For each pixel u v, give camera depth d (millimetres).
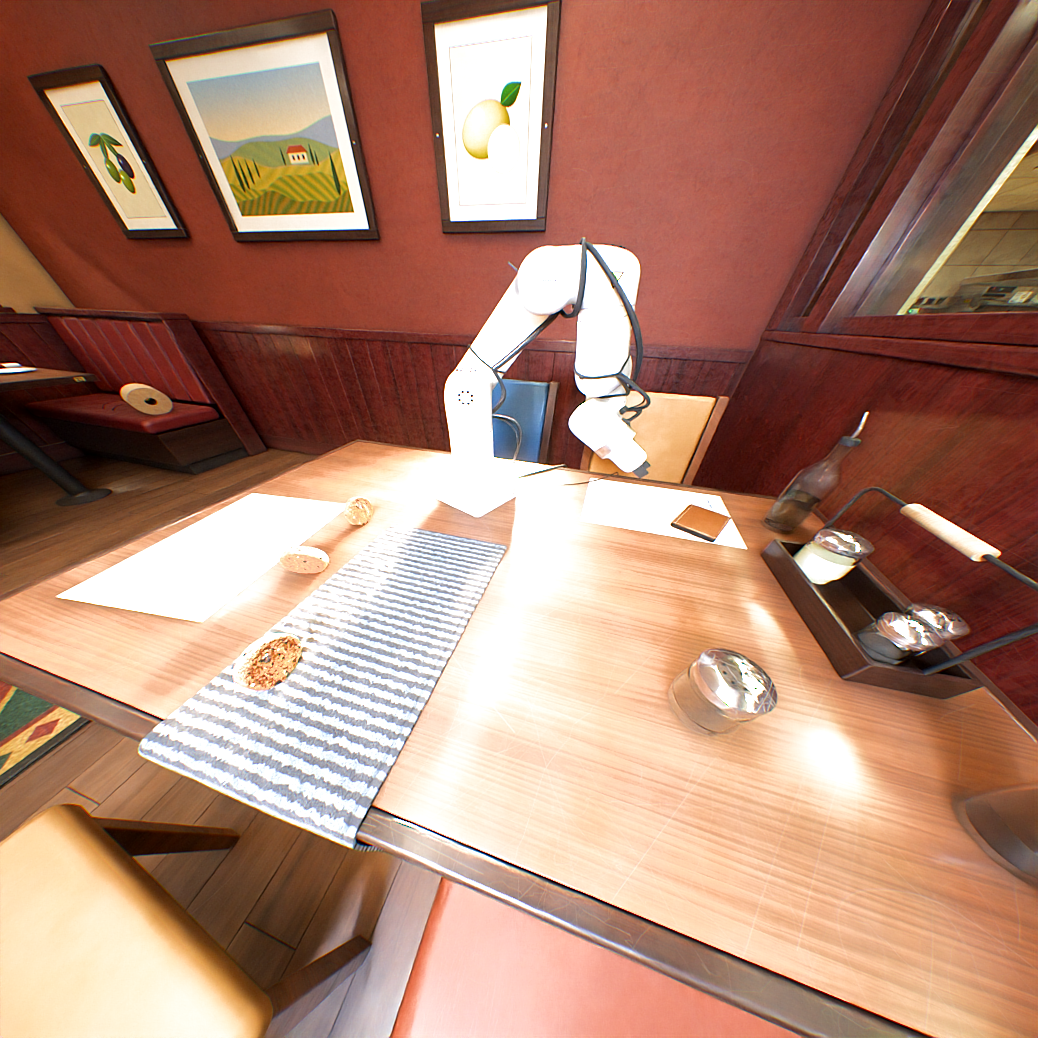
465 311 1504
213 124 1282
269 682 298
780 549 470
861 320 794
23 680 308
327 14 1012
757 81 900
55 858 371
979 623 416
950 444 501
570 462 1896
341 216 1374
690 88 937
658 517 606
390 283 1511
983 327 520
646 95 965
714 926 196
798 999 176
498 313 506
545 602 416
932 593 477
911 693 328
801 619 406
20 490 1876
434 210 1285
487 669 334
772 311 1214
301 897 615
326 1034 500
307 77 1123
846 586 450
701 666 262
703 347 1348
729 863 220
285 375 2035
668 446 1072
